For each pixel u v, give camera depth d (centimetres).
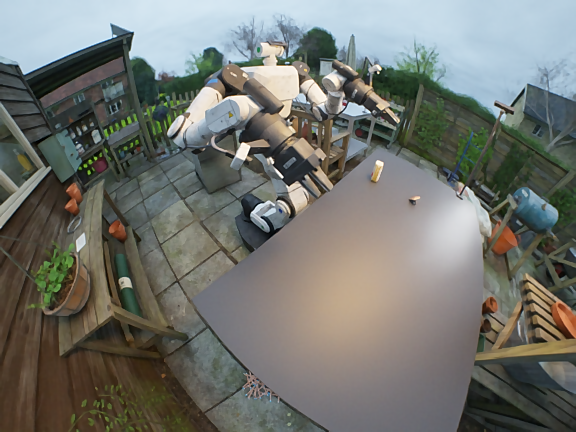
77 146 145.6
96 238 58.0
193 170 241.4
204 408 56.5
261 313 42.1
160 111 248.2
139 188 217.5
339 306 42.9
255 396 67.1
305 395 25.9
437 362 24.4
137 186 220.7
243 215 150.8
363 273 49.6
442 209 69.3
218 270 134.1
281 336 37.7
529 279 18.0
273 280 49.1
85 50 69.9
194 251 145.8
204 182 197.1
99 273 45.5
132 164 279.2
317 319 40.7
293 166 35.8
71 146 75.3
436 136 250.8
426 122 252.5
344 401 23.5
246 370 81.5
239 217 151.9
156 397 45.9
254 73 53.5
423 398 18.2
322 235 60.4
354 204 71.3
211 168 182.6
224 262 139.5
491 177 182.8
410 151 310.3
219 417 53.4
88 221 66.0
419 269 48.1
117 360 45.0
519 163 117.1
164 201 193.6
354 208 69.6
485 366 26.6
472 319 29.4
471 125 178.0
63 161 64.4
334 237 59.7
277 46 53.2
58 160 60.0
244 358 33.1
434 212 67.7
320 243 58.1
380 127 317.7
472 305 32.9
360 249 55.8
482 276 39.4
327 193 76.1
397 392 22.0
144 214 177.6
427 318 35.5
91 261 48.5
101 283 42.7
